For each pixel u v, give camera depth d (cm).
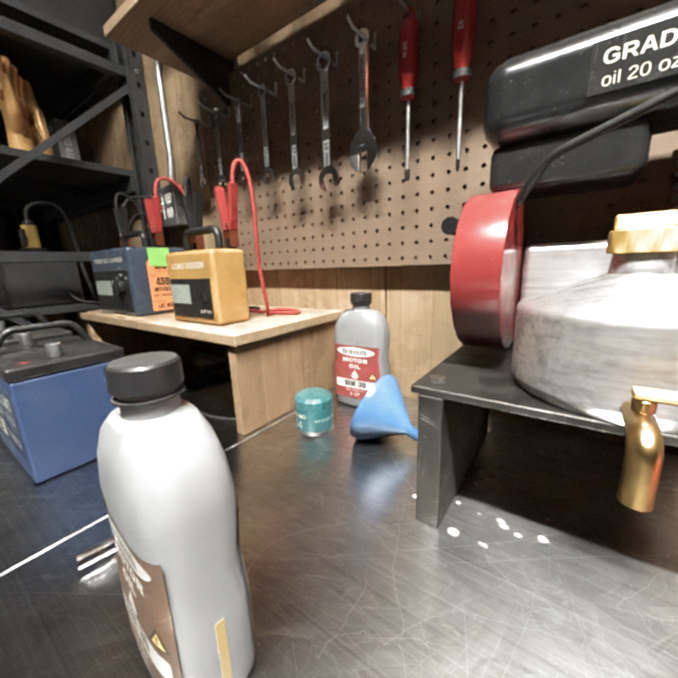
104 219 131.7
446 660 22.3
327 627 24.6
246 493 39.5
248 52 72.6
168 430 17.6
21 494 40.9
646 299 22.1
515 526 33.2
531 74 30.4
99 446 19.6
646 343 20.6
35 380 41.4
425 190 53.5
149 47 68.1
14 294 88.7
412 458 45.3
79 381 45.2
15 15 81.6
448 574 28.4
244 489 40.3
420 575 28.4
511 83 31.4
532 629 23.9
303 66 61.9
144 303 72.0
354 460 45.3
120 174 100.7
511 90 31.5
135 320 67.1
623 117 24.0
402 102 52.8
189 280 58.0
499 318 30.9
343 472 42.8
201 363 85.0
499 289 29.5
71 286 98.5
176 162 96.1
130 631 24.8
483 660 22.2
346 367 61.1
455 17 42.0
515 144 33.8
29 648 24.0
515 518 34.2
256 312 68.3
